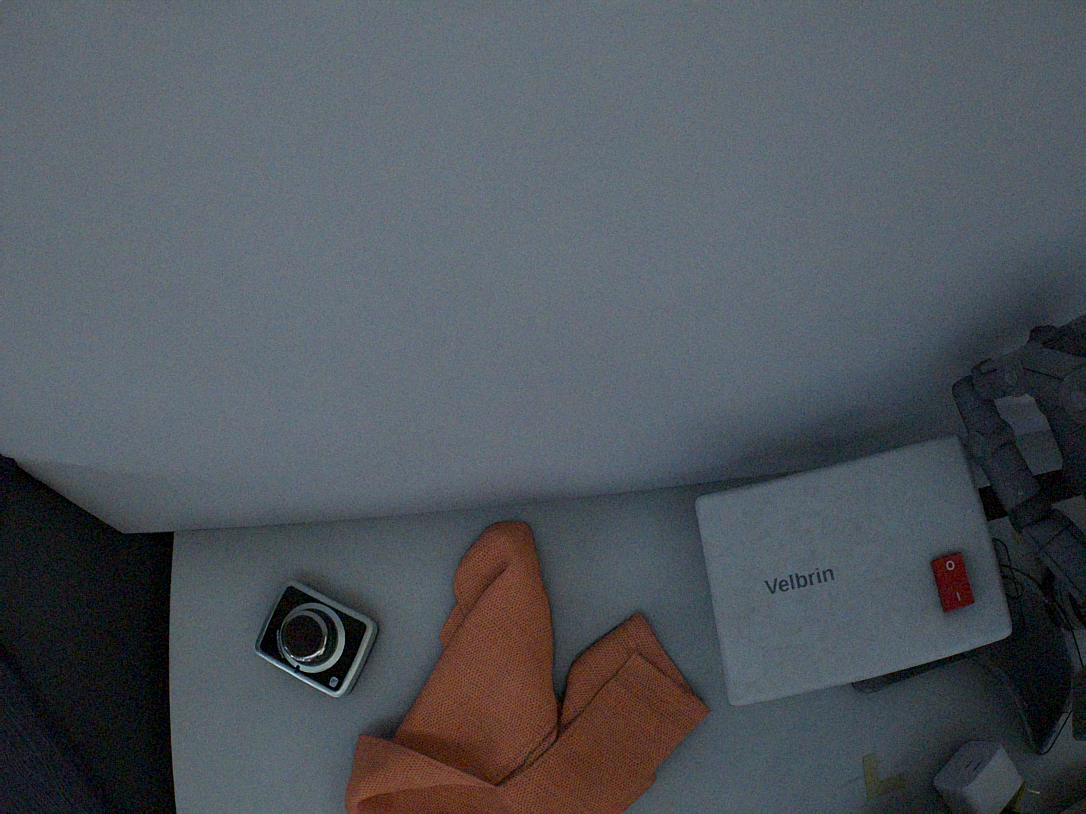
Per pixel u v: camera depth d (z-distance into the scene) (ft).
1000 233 0.596
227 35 0.340
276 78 0.382
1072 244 0.609
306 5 0.335
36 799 0.835
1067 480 0.729
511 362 0.765
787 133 0.477
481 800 0.962
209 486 0.995
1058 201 0.538
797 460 1.181
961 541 0.788
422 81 0.409
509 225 0.558
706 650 1.087
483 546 1.124
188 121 0.395
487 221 0.550
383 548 1.176
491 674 1.008
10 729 0.763
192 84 0.367
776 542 0.904
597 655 1.055
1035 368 0.608
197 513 1.101
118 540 1.192
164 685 1.263
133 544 1.253
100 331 0.593
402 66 0.394
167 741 1.207
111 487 0.959
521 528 1.158
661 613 1.120
